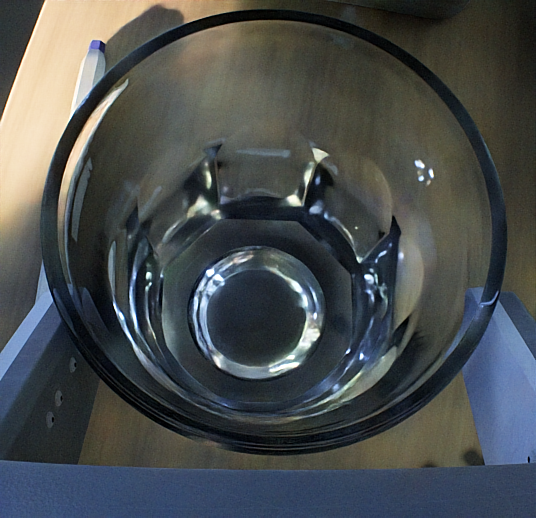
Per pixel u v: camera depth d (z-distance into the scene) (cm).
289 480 6.5
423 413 20.9
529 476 6.4
